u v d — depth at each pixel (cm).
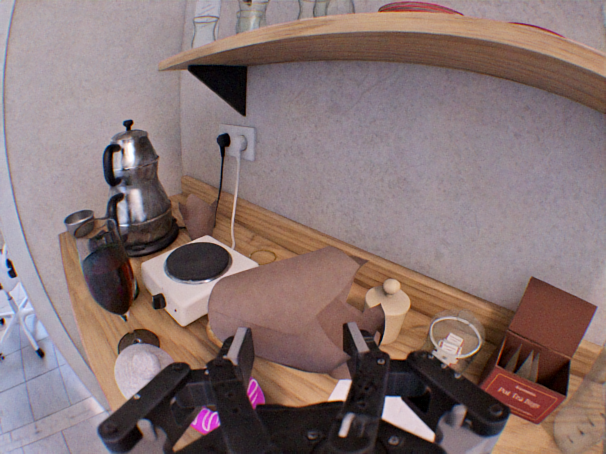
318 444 6.4
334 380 33.6
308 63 49.0
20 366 79.0
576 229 27.1
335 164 52.5
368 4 37.3
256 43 31.2
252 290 16.2
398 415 28.1
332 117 49.7
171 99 81.2
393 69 39.4
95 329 35.0
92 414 78.7
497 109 31.3
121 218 52.1
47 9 33.2
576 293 28.2
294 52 38.4
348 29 23.2
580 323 23.7
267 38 29.8
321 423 7.4
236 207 72.9
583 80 13.3
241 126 65.4
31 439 45.6
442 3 29.9
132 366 22.3
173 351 35.1
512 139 31.2
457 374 8.7
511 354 31.1
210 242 54.3
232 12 57.1
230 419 6.8
